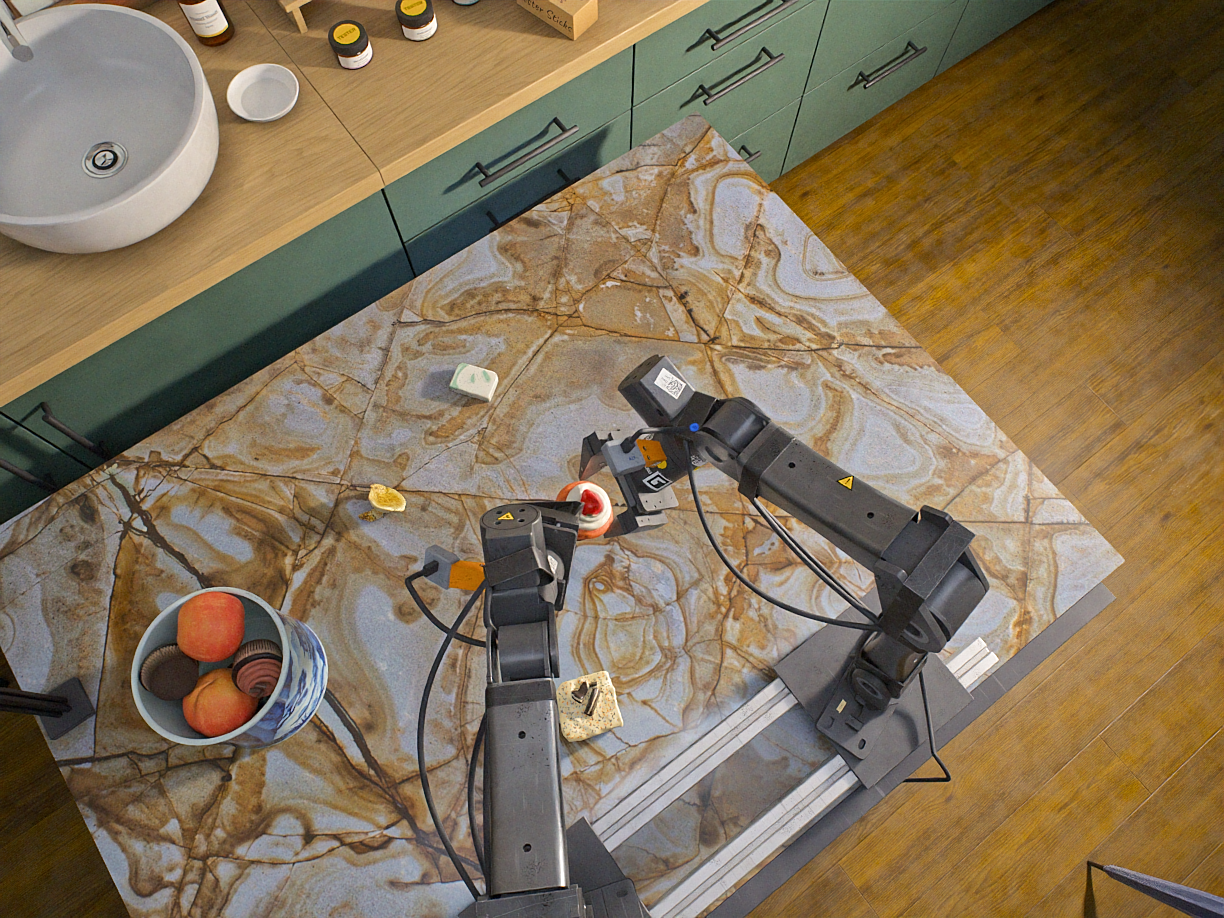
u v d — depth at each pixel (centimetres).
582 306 142.7
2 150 130.1
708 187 151.2
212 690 106.4
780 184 241.8
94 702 120.4
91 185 129.4
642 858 114.0
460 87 139.2
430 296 143.2
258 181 132.6
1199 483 212.0
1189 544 206.6
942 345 224.7
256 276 137.6
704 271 145.2
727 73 175.9
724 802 116.5
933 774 188.2
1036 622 125.2
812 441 134.7
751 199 150.3
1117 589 202.7
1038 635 124.8
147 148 131.8
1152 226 237.9
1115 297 230.0
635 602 125.8
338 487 131.6
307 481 131.9
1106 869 175.6
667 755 118.5
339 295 154.2
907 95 253.1
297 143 135.1
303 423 135.2
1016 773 188.4
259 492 131.2
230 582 126.4
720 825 115.5
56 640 123.3
